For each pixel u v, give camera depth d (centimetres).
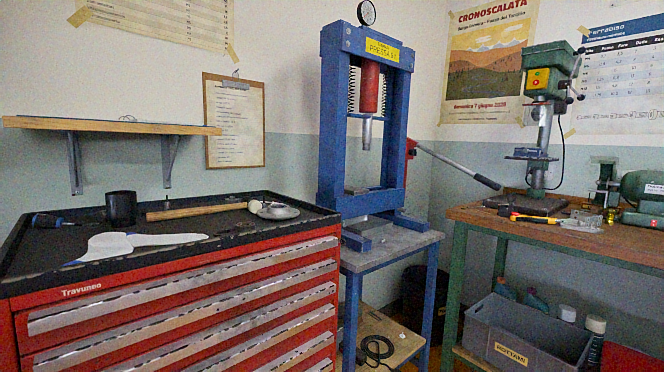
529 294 142.0
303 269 76.2
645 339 132.1
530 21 155.3
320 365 85.3
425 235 119.4
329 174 106.7
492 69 170.7
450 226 197.7
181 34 91.4
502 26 165.2
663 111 122.9
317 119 131.9
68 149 77.7
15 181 72.4
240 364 68.5
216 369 61.7
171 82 91.6
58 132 76.2
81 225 71.2
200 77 97.0
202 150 100.6
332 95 102.3
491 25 169.4
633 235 96.2
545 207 120.1
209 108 99.5
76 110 77.9
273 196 113.0
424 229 122.8
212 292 61.5
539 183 140.2
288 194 127.0
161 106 90.7
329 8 127.9
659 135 124.4
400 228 127.8
